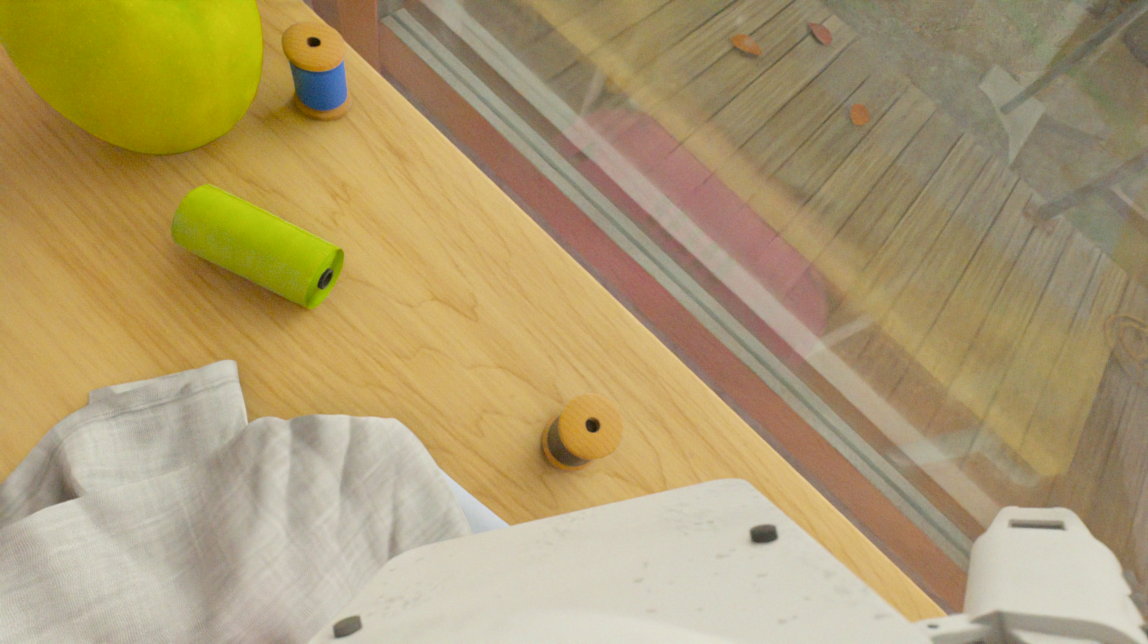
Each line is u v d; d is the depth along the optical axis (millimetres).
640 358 309
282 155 295
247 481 203
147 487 212
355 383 264
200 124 247
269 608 197
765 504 105
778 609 67
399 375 271
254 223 248
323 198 293
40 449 222
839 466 375
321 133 306
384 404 265
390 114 322
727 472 298
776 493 301
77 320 243
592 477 278
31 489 217
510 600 88
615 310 315
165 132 239
